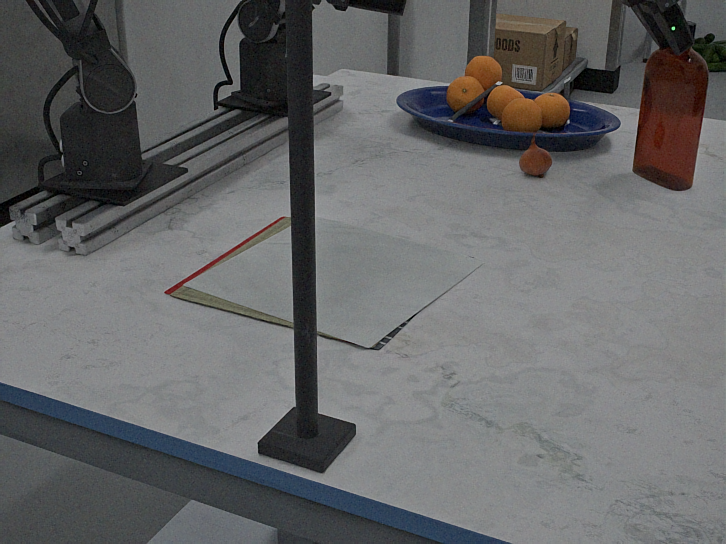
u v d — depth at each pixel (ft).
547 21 13.462
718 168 4.750
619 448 2.776
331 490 2.625
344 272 3.704
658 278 3.712
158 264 3.784
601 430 2.852
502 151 4.939
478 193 4.445
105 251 3.883
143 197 4.083
